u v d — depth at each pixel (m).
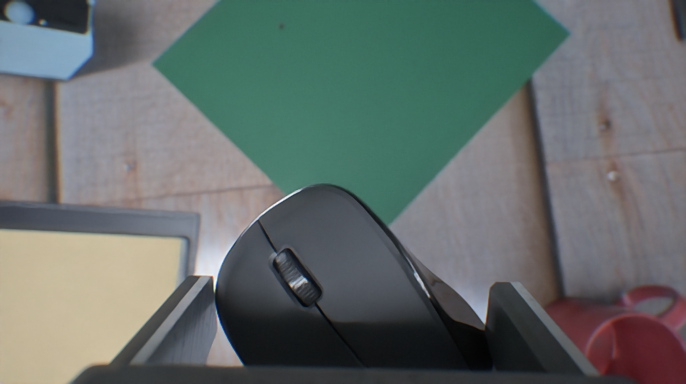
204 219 0.452
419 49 0.472
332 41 0.472
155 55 0.471
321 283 0.126
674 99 0.471
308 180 0.455
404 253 0.128
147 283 0.420
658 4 0.483
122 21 0.475
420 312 0.123
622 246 0.453
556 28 0.476
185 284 0.135
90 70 0.468
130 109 0.464
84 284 0.419
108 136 0.460
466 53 0.472
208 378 0.075
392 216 0.451
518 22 0.476
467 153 0.462
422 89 0.467
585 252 0.452
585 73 0.473
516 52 0.472
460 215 0.455
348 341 0.121
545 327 0.113
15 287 0.417
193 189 0.455
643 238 0.454
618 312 0.354
